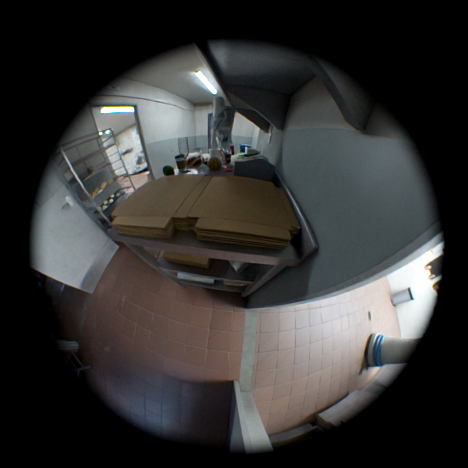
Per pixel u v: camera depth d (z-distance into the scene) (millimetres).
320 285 172
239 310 918
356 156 72
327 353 589
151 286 919
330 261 157
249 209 259
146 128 886
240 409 185
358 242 99
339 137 88
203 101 1499
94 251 670
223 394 396
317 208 204
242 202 274
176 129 1655
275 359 633
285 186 356
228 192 300
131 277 916
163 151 1666
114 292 750
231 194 294
